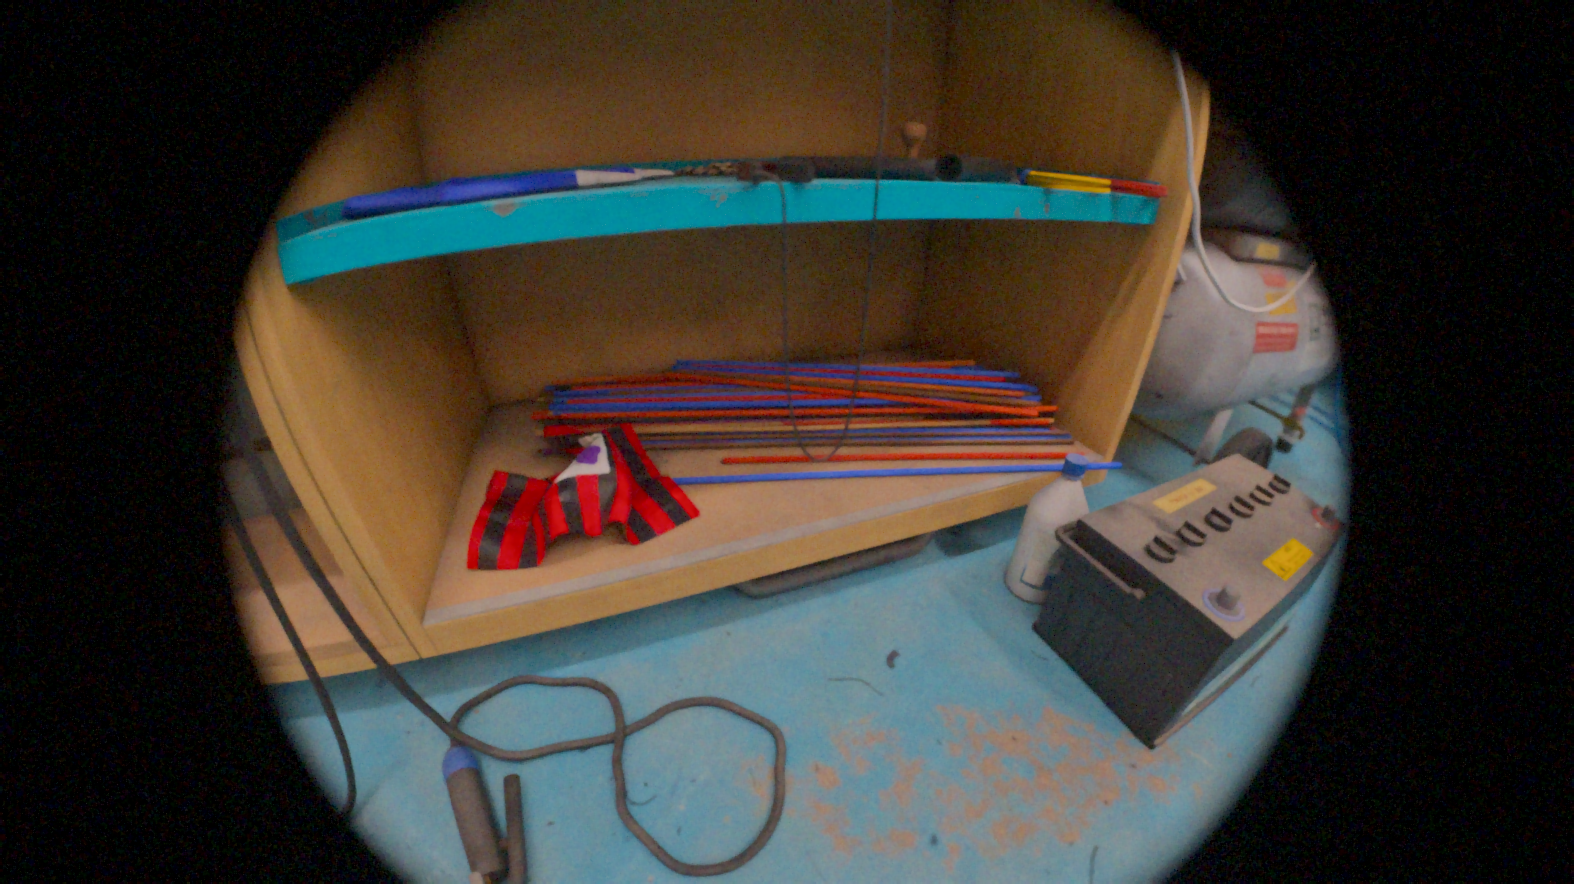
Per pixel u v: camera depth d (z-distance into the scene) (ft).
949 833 1.294
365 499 1.227
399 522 1.403
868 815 1.348
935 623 1.946
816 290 3.044
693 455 2.229
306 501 1.099
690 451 2.259
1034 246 2.330
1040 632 1.856
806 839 1.295
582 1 1.911
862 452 2.244
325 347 1.124
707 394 2.394
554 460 2.199
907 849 1.264
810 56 2.356
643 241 2.566
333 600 1.063
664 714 1.607
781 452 2.248
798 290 3.004
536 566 1.617
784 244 1.147
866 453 2.236
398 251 1.013
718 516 1.855
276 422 0.985
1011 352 2.634
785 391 2.415
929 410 2.305
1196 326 2.046
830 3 2.244
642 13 2.023
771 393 2.405
